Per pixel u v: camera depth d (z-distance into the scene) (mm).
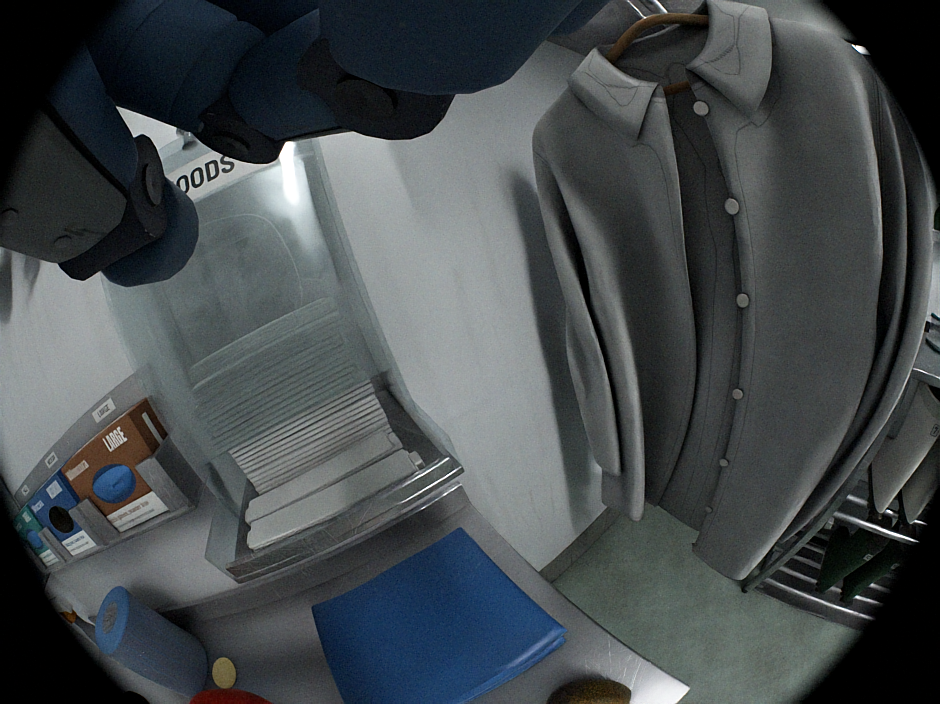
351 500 168
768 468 185
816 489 119
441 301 387
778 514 154
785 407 166
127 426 131
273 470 201
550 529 690
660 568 704
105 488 96
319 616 235
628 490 437
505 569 328
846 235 63
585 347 407
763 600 298
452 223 372
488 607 238
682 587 579
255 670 134
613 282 318
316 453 221
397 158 313
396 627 224
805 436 133
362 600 265
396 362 369
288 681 137
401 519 403
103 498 92
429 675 158
